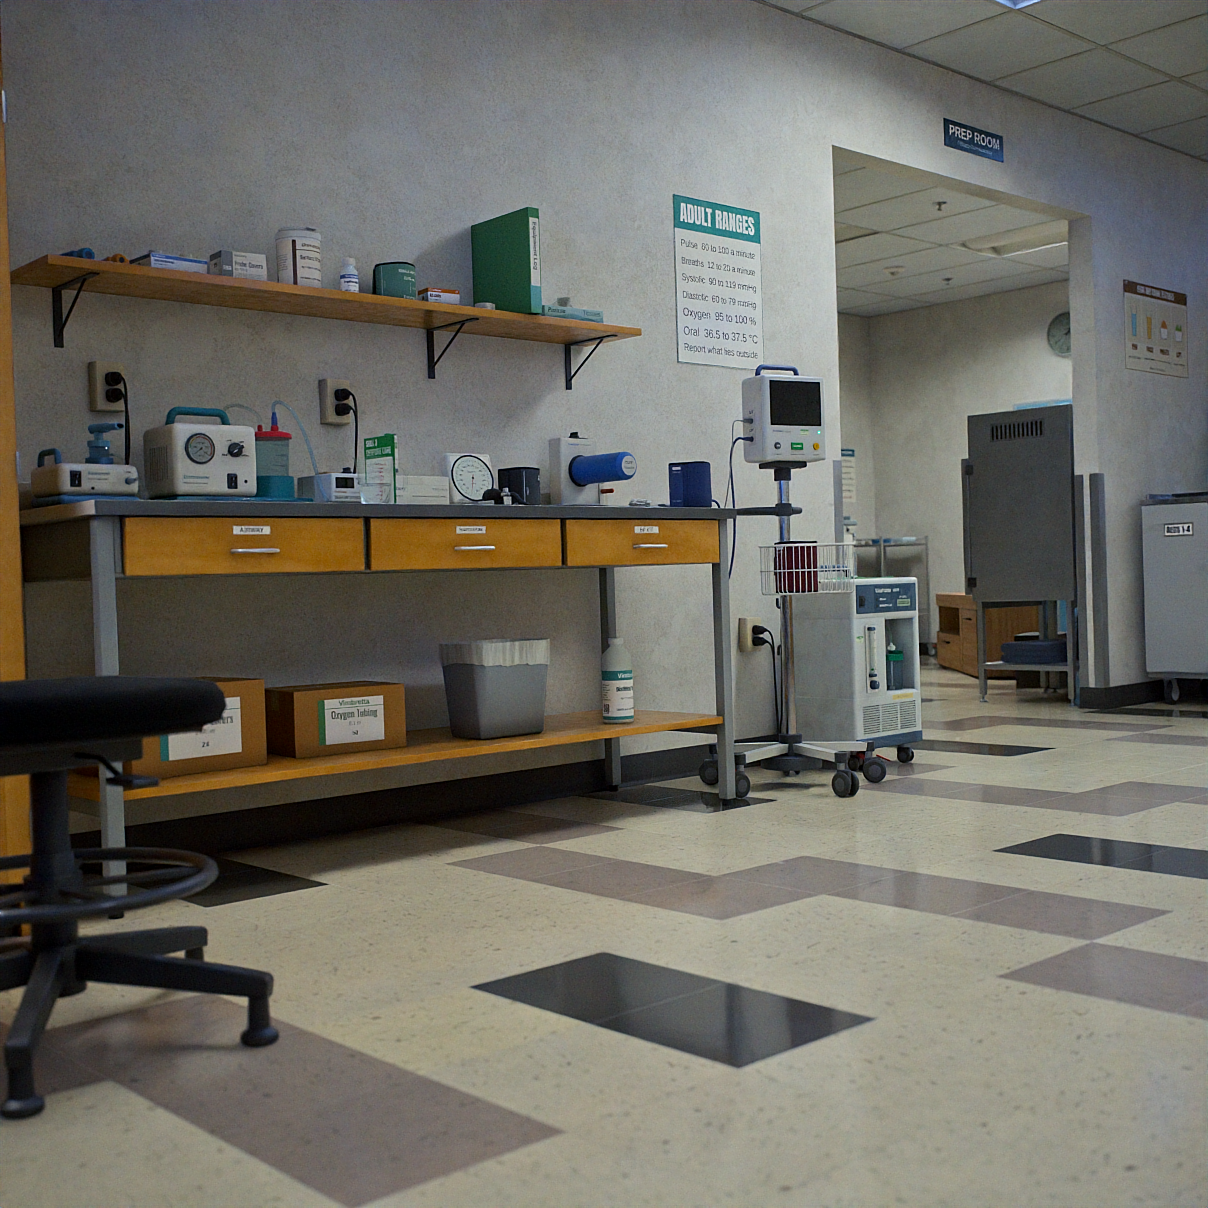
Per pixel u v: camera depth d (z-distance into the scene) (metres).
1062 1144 1.694
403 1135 1.787
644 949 2.647
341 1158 1.722
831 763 5.146
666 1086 1.930
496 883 3.272
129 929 2.936
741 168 5.136
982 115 6.135
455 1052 2.098
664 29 4.889
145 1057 2.121
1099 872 3.183
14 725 1.951
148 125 3.671
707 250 5.013
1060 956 2.510
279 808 3.894
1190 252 7.353
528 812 4.267
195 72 3.758
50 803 2.180
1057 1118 1.775
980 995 2.296
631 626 4.761
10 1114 1.879
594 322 4.325
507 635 4.419
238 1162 1.719
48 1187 1.664
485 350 4.374
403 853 3.676
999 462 7.177
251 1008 2.164
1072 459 6.910
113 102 3.611
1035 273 10.186
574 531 3.855
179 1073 2.045
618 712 4.131
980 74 6.042
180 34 3.731
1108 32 5.613
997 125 6.209
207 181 3.777
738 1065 2.004
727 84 5.092
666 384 4.879
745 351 5.136
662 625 4.855
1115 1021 2.144
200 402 3.758
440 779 4.249
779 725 5.241
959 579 11.196
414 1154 1.727
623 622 4.738
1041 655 7.159
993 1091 1.873
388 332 4.144
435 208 4.257
